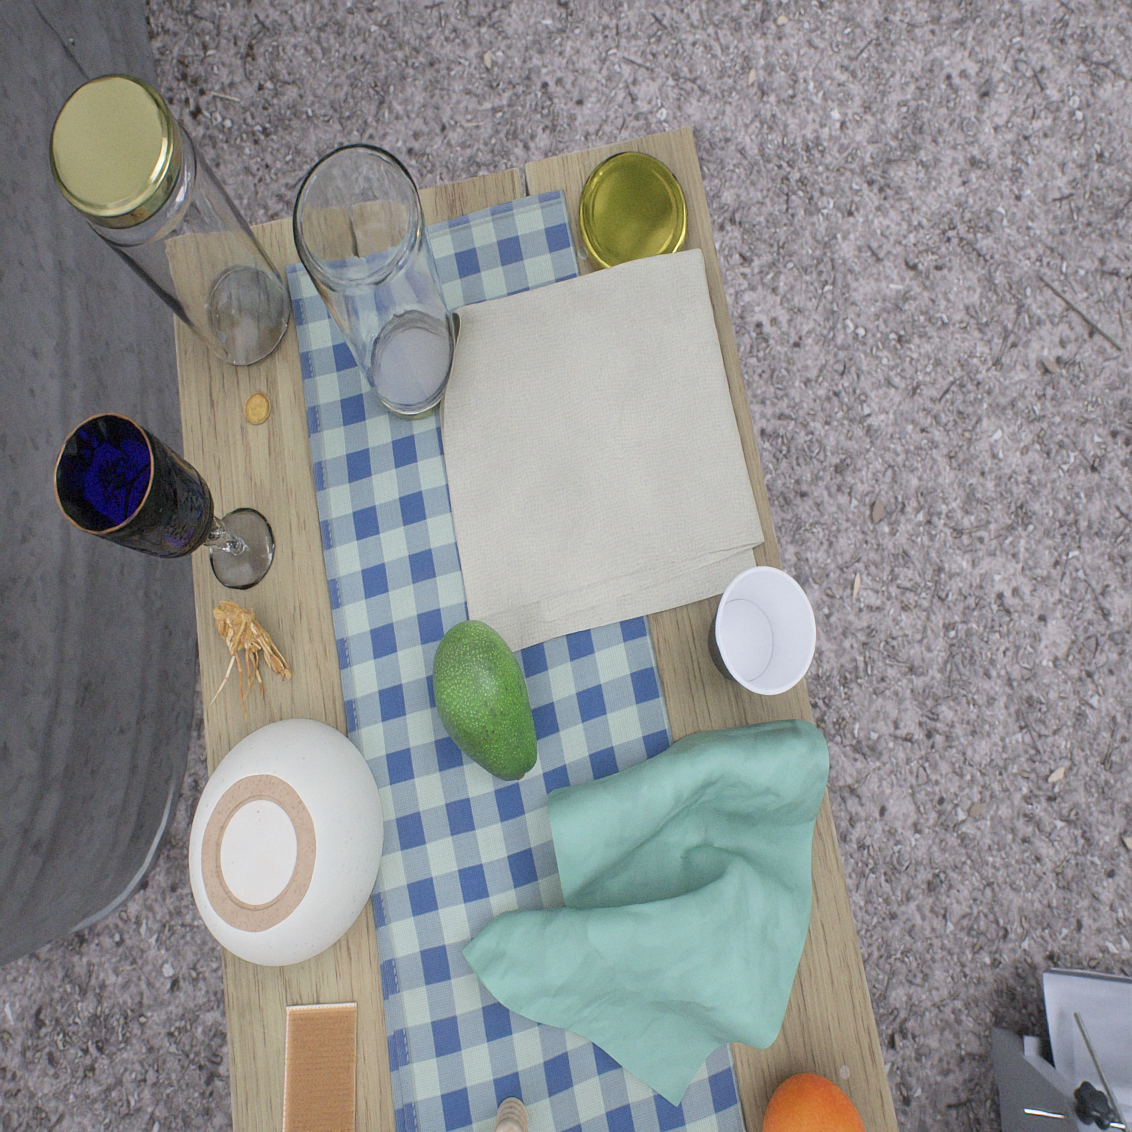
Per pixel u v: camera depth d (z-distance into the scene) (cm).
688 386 47.0
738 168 134.8
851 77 137.9
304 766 38.7
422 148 135.1
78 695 89.8
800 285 131.3
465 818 42.9
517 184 49.7
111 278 107.2
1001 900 115.3
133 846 107.4
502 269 48.2
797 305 130.7
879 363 129.1
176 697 113.7
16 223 88.0
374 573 45.0
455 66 137.8
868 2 140.4
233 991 41.7
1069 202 134.0
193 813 116.5
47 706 84.5
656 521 45.6
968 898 115.3
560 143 135.4
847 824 116.9
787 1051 41.4
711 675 44.6
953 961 113.9
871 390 128.3
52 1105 110.1
